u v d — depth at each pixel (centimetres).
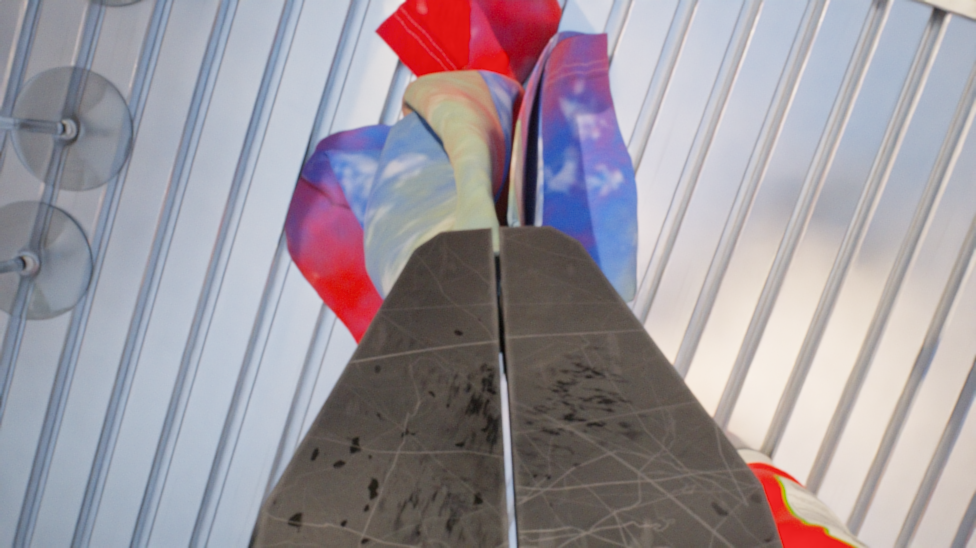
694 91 42.0
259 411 44.3
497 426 11.0
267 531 10.0
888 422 44.8
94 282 44.4
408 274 13.5
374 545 9.7
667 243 44.2
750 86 42.0
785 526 33.6
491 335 12.3
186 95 41.8
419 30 41.2
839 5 41.5
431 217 27.7
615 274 41.4
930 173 42.8
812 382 44.4
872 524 45.7
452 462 10.6
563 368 11.7
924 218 43.6
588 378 11.5
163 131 42.0
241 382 44.9
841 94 43.3
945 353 44.3
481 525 9.8
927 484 46.1
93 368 43.9
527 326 12.4
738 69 41.9
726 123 42.3
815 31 41.7
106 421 44.5
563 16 41.4
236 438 45.8
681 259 43.3
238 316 43.5
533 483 10.3
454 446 10.8
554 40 35.6
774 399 44.6
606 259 41.2
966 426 44.9
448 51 41.4
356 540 9.8
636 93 42.0
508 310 12.7
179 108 41.9
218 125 42.0
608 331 12.2
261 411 44.3
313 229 41.1
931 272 43.6
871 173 44.0
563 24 41.5
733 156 42.6
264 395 44.2
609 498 10.1
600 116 41.2
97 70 41.5
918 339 44.2
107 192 42.8
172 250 43.0
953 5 41.2
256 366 45.2
